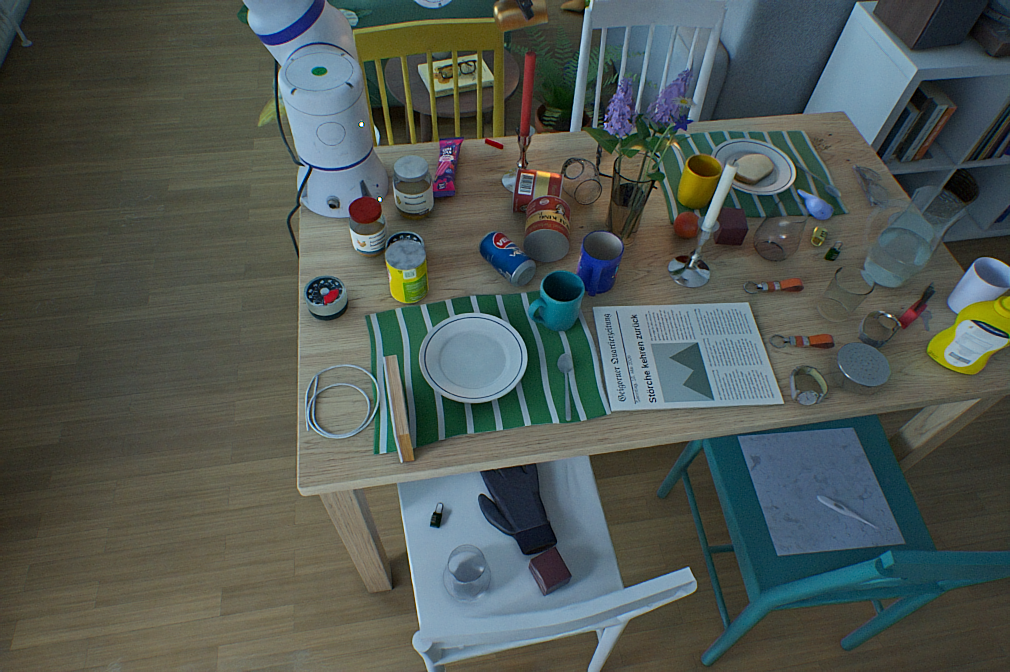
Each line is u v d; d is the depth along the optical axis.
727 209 1.407
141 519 1.775
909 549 1.350
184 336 2.121
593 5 1.742
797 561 1.326
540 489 1.391
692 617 1.689
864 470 1.448
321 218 1.412
